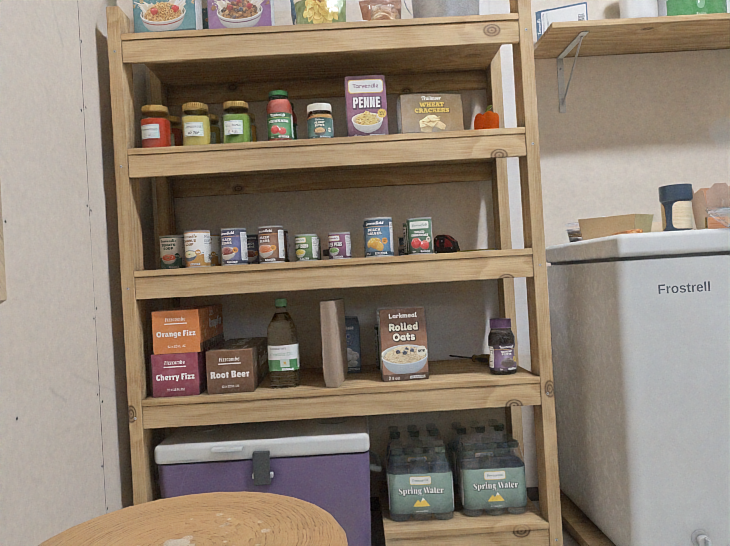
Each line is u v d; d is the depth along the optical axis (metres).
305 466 1.788
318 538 0.581
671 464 1.551
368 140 1.778
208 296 2.237
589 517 1.861
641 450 1.550
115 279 1.844
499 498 1.844
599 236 1.857
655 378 1.552
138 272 1.766
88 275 1.657
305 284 1.776
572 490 1.999
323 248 2.243
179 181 2.205
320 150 1.779
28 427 1.314
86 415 1.596
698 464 1.552
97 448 1.651
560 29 1.984
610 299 1.618
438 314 2.247
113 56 1.769
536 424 1.843
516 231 2.252
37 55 1.447
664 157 2.260
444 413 2.245
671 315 1.553
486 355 2.044
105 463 1.696
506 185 2.151
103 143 1.812
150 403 1.765
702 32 2.082
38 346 1.375
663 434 1.551
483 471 1.847
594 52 2.217
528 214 1.801
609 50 2.205
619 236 1.555
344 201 2.245
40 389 1.373
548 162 2.255
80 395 1.568
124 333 1.765
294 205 2.243
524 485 1.853
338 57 2.010
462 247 2.249
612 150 2.258
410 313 1.841
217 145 1.772
